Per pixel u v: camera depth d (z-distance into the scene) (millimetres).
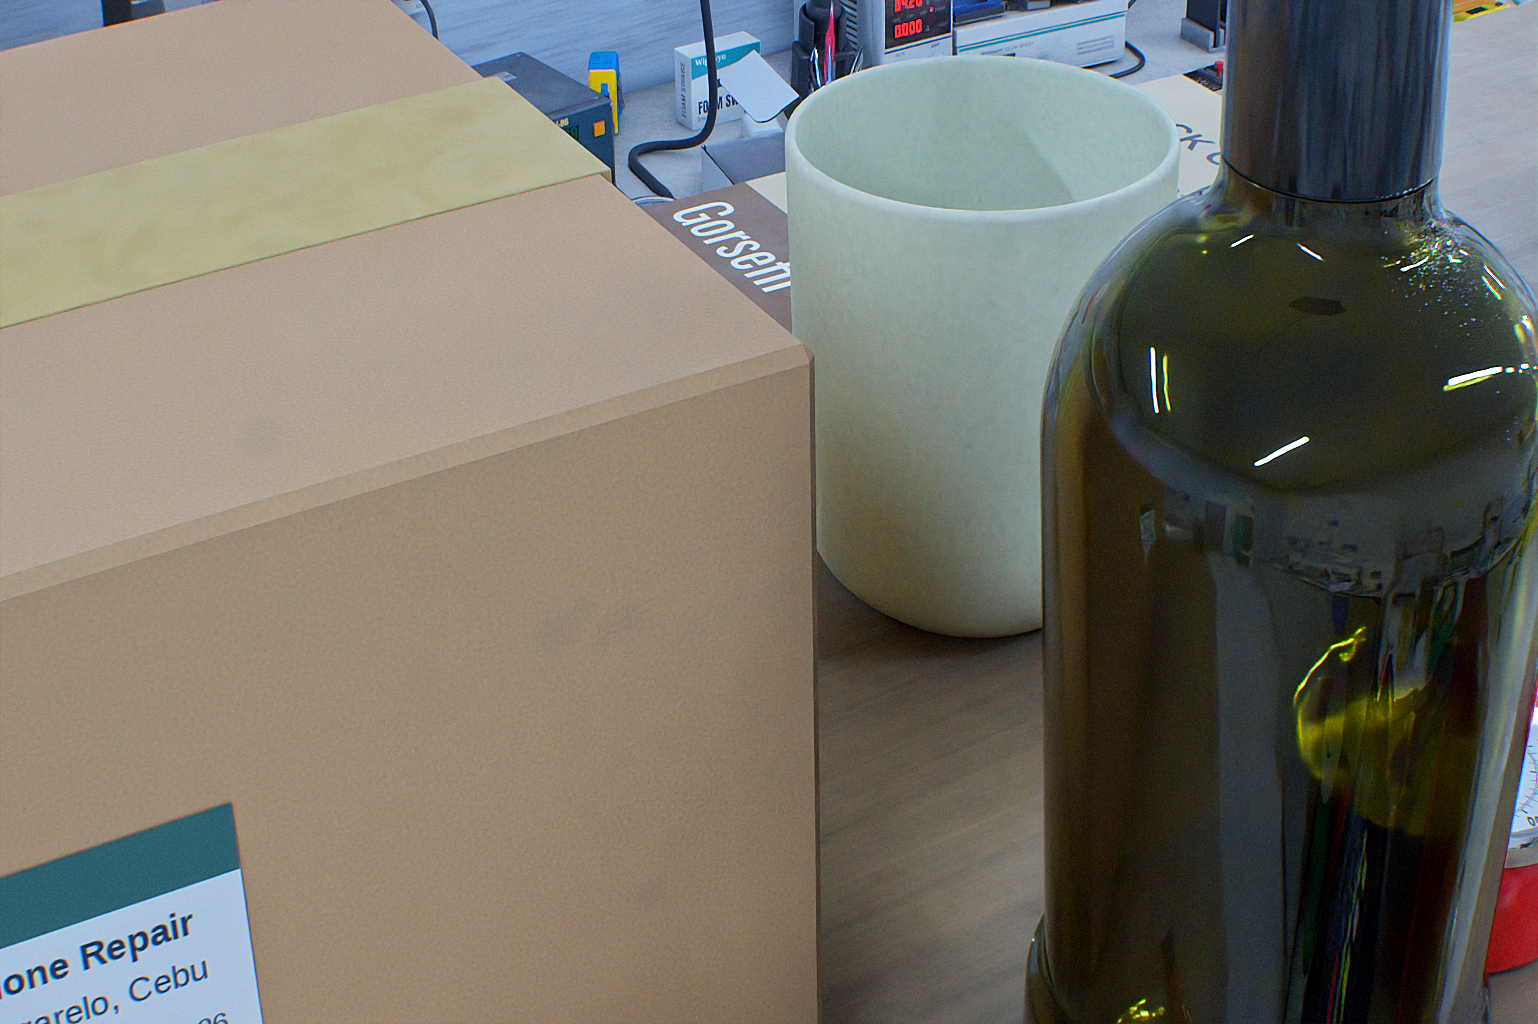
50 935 350
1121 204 515
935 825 510
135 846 352
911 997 467
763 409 377
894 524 544
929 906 489
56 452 356
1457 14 3459
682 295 393
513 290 395
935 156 586
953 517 538
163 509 343
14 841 342
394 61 478
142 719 345
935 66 577
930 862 500
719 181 2939
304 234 414
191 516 341
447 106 458
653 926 404
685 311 388
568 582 372
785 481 384
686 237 669
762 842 409
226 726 352
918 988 469
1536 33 871
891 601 556
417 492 354
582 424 363
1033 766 525
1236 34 354
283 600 349
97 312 393
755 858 409
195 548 340
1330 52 343
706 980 414
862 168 579
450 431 359
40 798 342
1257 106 353
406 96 463
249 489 347
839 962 476
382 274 401
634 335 382
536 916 392
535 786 383
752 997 421
